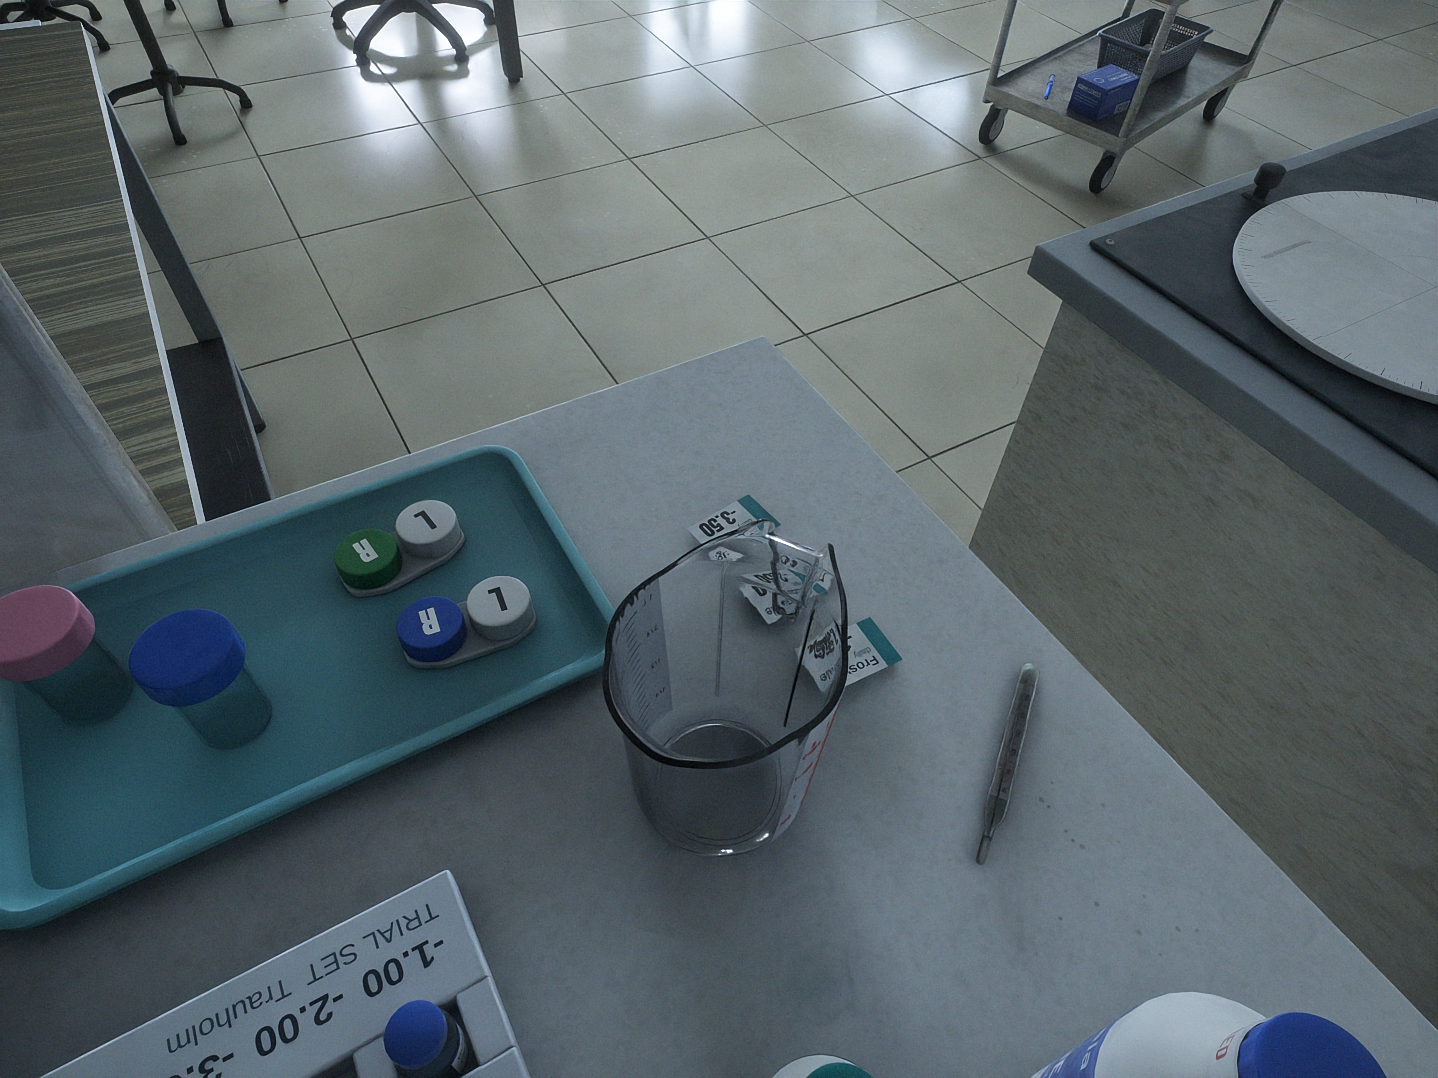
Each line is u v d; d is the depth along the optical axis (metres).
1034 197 2.517
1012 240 2.373
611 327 2.085
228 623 0.398
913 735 0.448
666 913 0.389
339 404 1.888
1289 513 0.689
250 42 2.998
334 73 2.875
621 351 2.030
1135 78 2.469
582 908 0.390
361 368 1.965
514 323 2.083
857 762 0.438
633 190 2.480
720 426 0.589
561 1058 0.353
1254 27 3.327
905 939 0.386
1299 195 0.828
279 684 0.452
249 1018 0.342
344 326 2.059
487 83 2.869
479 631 0.463
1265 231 0.787
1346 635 0.685
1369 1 3.510
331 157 2.540
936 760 0.440
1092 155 2.681
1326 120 2.860
